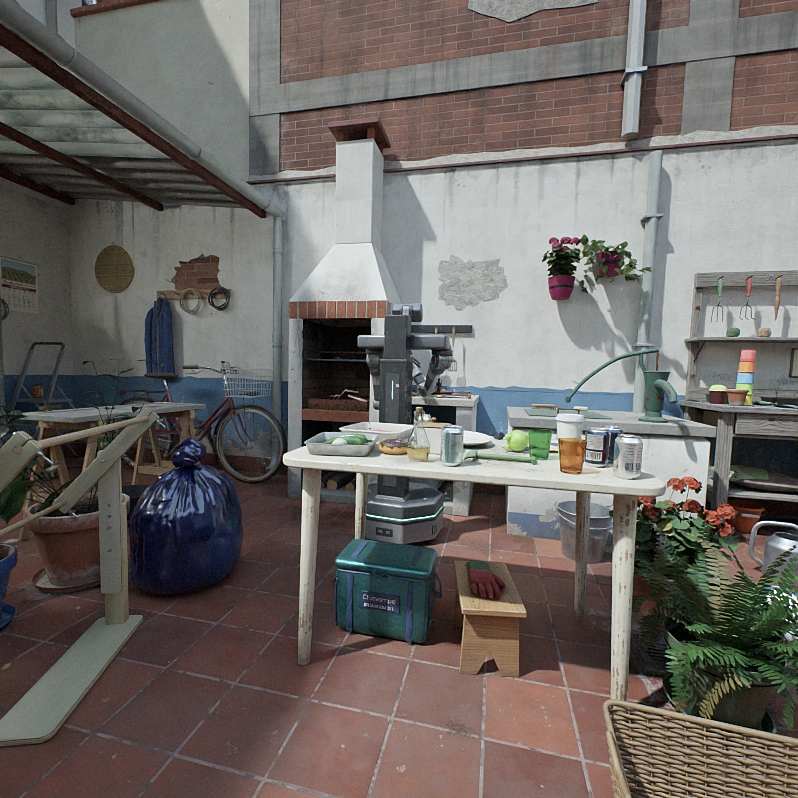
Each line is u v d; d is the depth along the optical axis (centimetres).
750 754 87.6
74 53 181.9
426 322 344.8
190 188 341.5
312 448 131.4
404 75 339.5
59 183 388.0
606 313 313.4
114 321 415.8
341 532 251.7
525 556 225.2
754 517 261.1
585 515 166.2
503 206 325.1
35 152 310.2
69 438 103.4
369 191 318.1
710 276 291.4
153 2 396.1
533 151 321.1
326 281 308.1
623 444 111.1
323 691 126.8
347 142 319.5
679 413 306.6
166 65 397.3
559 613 171.9
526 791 97.9
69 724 112.9
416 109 340.2
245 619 162.0
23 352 385.5
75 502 145.5
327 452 131.4
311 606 137.0
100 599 173.2
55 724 110.6
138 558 171.3
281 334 369.2
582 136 313.8
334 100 354.0
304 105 360.4
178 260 394.0
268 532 248.7
